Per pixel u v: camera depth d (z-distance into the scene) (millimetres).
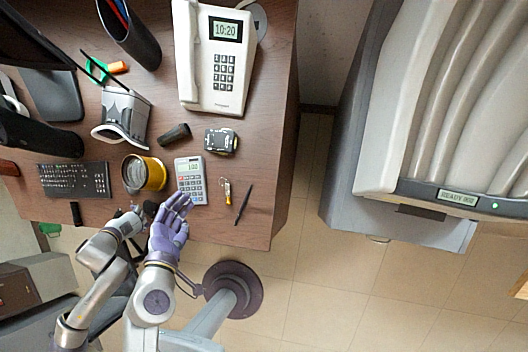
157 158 551
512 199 287
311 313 1528
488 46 234
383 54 358
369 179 386
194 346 799
